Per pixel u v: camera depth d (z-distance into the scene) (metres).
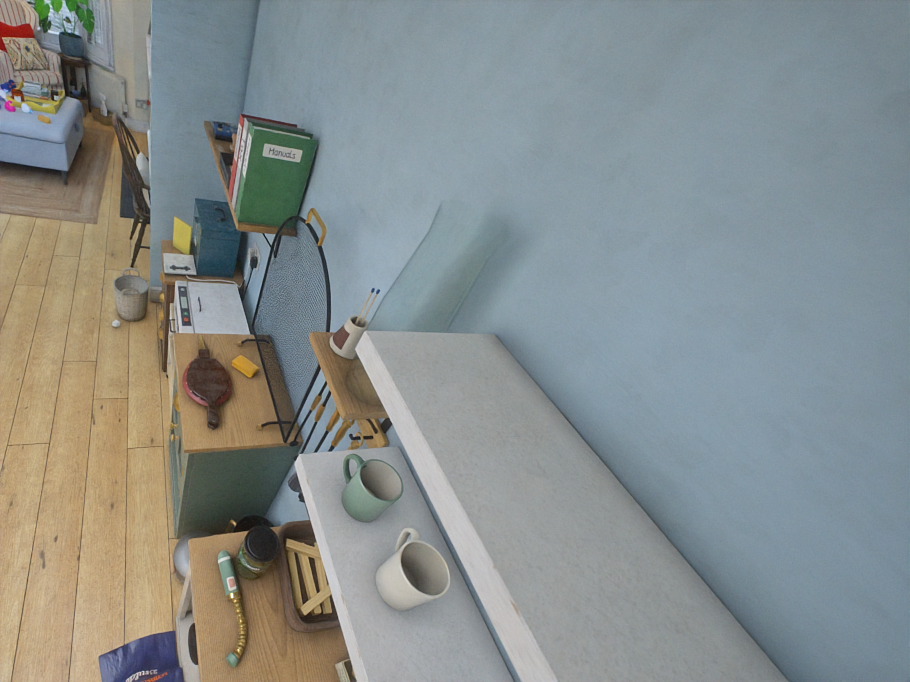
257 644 0.909
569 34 0.523
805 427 0.341
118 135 2.513
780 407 0.354
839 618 0.326
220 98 2.101
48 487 1.879
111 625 1.575
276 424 1.428
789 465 0.350
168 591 1.701
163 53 1.912
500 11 0.621
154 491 1.983
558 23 0.536
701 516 0.406
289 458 1.477
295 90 1.437
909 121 0.293
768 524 0.362
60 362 2.387
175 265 2.086
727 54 0.383
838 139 0.323
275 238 1.400
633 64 0.456
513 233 0.605
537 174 0.568
